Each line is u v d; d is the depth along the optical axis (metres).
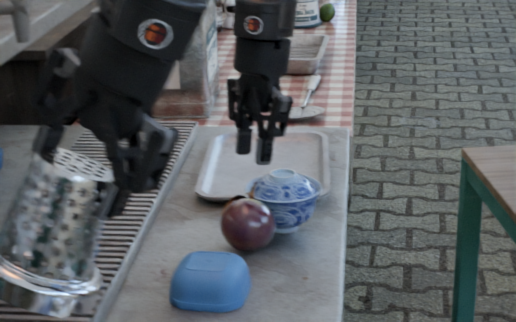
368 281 2.801
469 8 6.579
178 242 1.312
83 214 0.767
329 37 2.463
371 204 3.349
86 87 0.758
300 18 2.759
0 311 1.087
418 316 2.598
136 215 1.343
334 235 1.319
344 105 2.031
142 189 0.742
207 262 1.155
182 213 1.407
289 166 1.573
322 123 1.918
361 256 2.961
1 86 1.903
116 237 1.268
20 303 0.756
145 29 0.663
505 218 1.437
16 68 1.884
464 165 1.647
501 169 1.554
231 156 1.627
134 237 1.325
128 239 1.263
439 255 2.955
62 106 0.768
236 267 1.147
